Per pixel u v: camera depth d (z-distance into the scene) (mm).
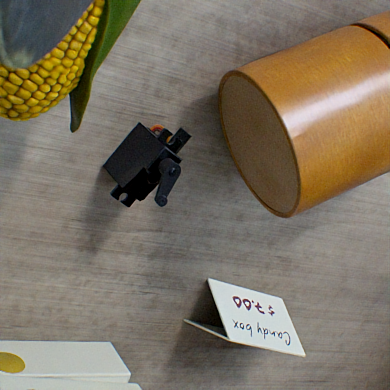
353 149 376
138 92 399
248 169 421
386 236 534
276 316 495
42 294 427
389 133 382
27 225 404
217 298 468
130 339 471
